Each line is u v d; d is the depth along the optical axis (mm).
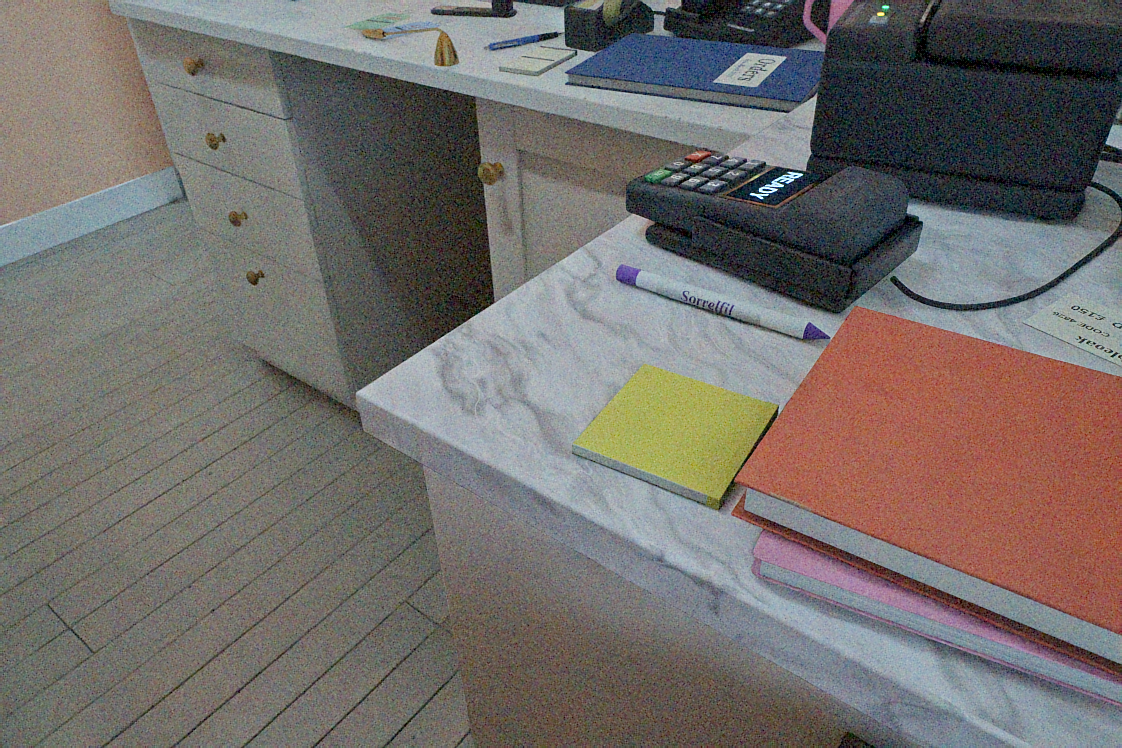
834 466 325
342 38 1261
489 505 449
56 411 1984
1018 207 573
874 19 565
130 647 1427
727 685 392
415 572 1546
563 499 368
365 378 1841
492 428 410
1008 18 523
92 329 2285
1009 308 487
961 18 530
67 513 1699
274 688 1354
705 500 360
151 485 1761
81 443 1883
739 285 518
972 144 564
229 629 1452
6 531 1662
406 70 1157
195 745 1277
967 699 283
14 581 1555
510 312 499
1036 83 528
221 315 2330
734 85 962
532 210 1192
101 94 2684
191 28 1442
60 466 1820
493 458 392
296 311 1782
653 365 450
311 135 1509
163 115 1722
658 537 348
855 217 466
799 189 514
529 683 530
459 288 1997
